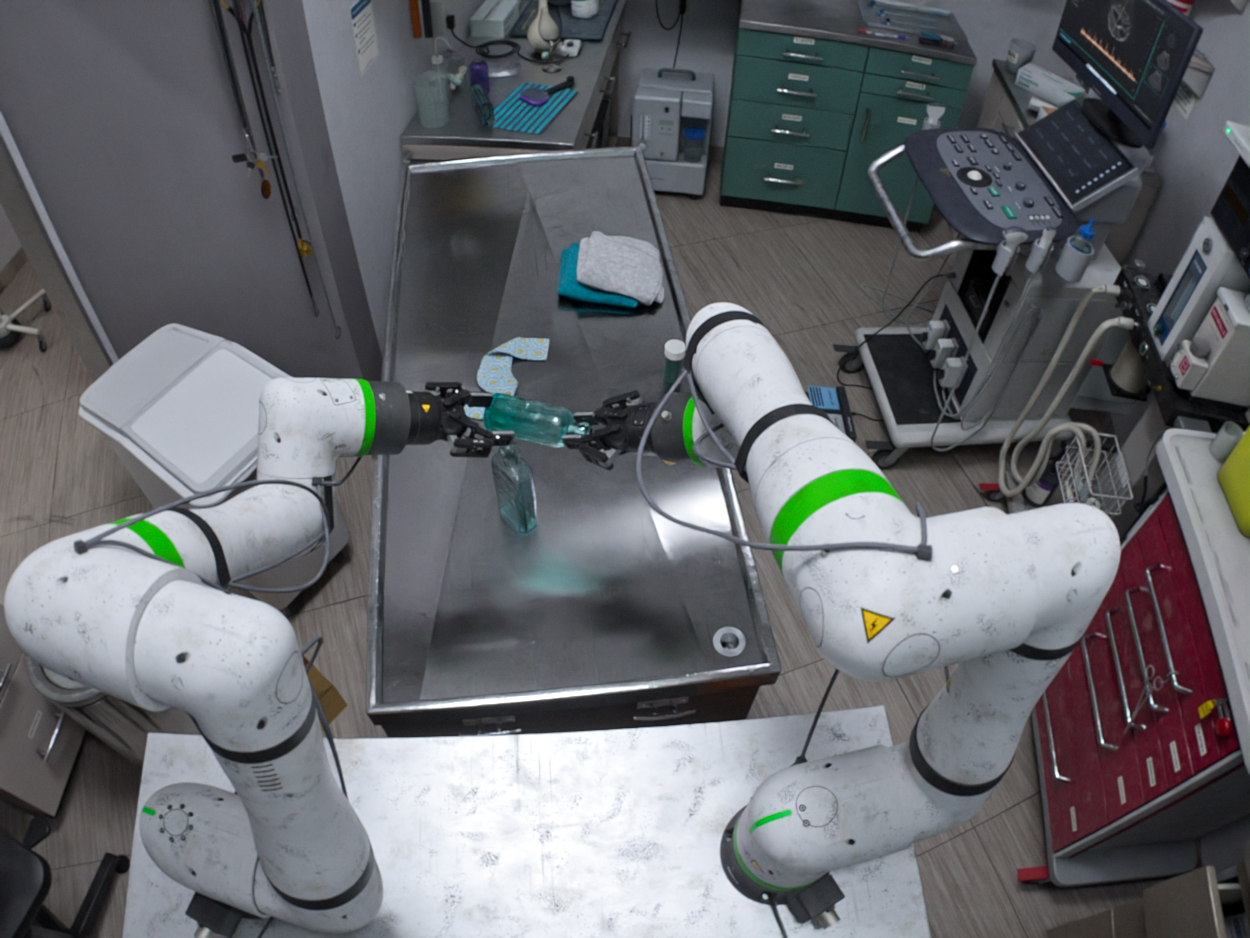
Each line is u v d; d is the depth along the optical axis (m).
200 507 1.679
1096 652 1.692
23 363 2.897
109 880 1.696
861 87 2.901
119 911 1.704
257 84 1.658
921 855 1.886
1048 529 0.641
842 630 0.609
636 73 3.445
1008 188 1.977
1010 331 2.204
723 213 3.481
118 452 2.062
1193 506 1.377
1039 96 2.628
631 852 1.071
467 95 2.541
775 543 0.716
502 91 2.557
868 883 1.039
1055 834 1.727
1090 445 2.211
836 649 0.617
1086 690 1.712
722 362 0.903
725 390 0.884
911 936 0.989
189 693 0.572
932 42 2.722
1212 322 1.516
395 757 1.144
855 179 3.229
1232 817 1.532
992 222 1.896
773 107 3.033
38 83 1.656
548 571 1.374
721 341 0.925
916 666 0.616
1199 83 2.056
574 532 1.422
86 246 2.096
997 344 2.264
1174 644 1.384
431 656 1.272
